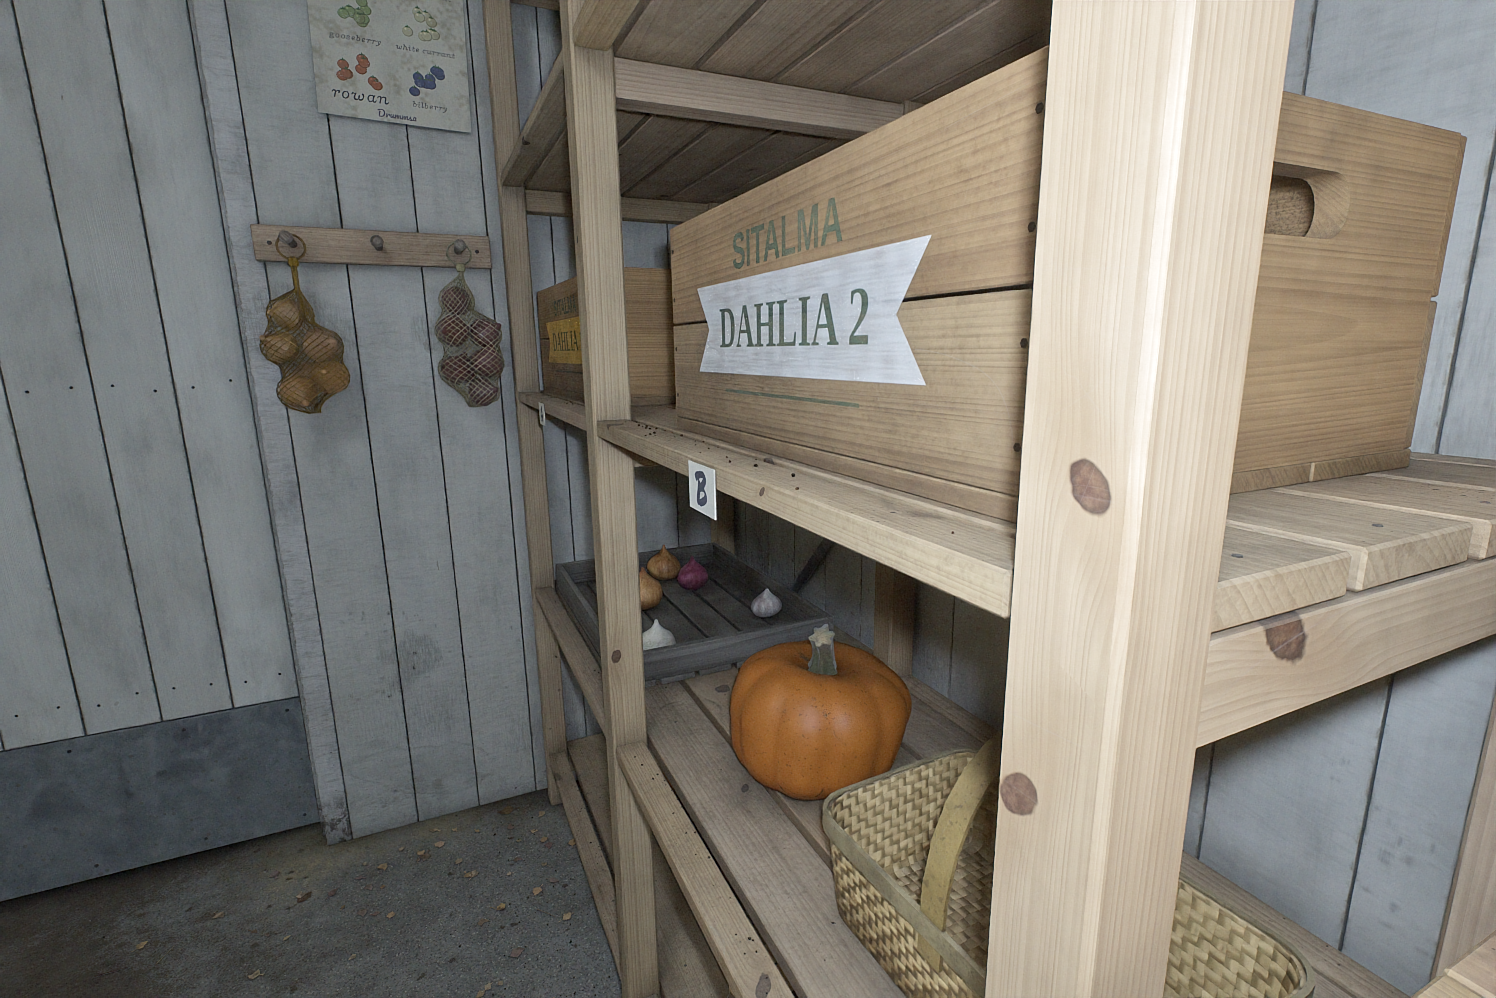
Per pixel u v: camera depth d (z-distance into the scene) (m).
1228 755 0.660
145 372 1.262
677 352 0.686
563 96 0.862
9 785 1.288
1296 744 0.606
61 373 1.214
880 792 0.644
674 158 1.148
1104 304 0.198
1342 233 0.364
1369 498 0.353
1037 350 0.221
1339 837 0.583
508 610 1.549
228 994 1.138
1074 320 0.208
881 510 0.341
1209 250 0.189
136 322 1.244
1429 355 0.500
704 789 0.799
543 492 1.460
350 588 1.407
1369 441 0.413
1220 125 0.182
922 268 0.349
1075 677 0.221
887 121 0.895
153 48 1.188
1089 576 0.212
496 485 1.490
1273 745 0.623
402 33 1.271
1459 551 0.302
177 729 1.384
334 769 1.456
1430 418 0.503
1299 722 0.602
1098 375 0.202
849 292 0.408
